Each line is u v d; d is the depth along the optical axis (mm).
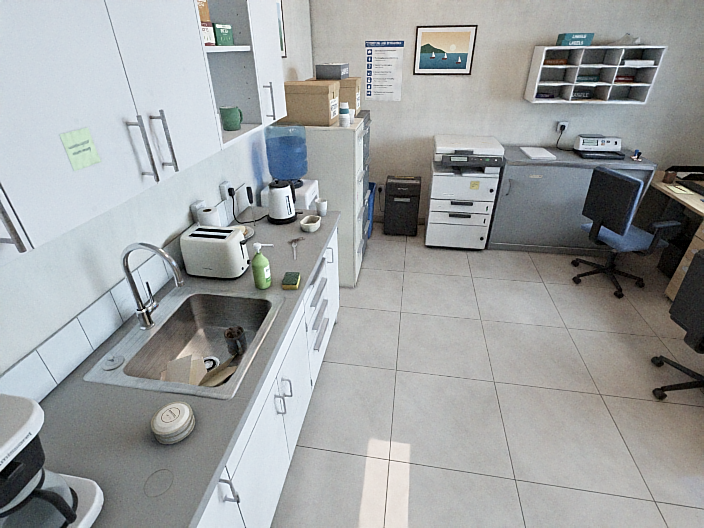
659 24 3023
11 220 673
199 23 1191
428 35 3321
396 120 3743
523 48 3259
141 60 956
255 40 1602
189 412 993
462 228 3577
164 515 822
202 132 1257
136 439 982
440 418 2068
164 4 1024
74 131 781
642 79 3108
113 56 868
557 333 2662
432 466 1835
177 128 1123
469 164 3187
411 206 3831
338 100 2730
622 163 3128
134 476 898
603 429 2000
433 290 3140
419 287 3180
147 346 1310
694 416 2064
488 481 1769
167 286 1606
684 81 3189
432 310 2905
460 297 3050
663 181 3233
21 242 652
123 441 977
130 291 1414
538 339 2610
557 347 2540
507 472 1805
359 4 3293
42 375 1088
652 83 2980
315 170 2693
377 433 1992
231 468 1065
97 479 892
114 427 1014
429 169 3941
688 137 3397
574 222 3491
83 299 1218
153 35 992
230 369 1376
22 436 645
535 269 3415
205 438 983
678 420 2043
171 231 1645
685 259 2819
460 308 2923
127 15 899
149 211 1495
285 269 1719
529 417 2068
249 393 1109
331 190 2753
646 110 3343
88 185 829
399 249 3771
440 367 2393
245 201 2346
